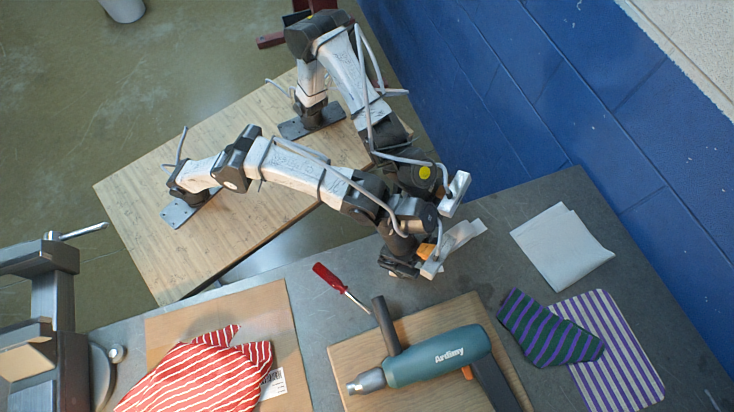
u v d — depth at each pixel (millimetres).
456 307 824
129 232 952
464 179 698
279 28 2465
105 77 2292
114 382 776
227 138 1076
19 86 2268
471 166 1681
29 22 2518
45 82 2280
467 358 717
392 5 1980
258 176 652
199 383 756
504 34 1168
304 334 820
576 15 888
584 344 789
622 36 792
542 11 987
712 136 684
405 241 708
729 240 711
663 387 764
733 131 648
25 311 1681
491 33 1231
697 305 819
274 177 645
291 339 812
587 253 885
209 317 833
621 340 804
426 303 847
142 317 838
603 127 916
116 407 747
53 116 2164
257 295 854
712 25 629
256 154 627
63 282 807
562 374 780
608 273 873
